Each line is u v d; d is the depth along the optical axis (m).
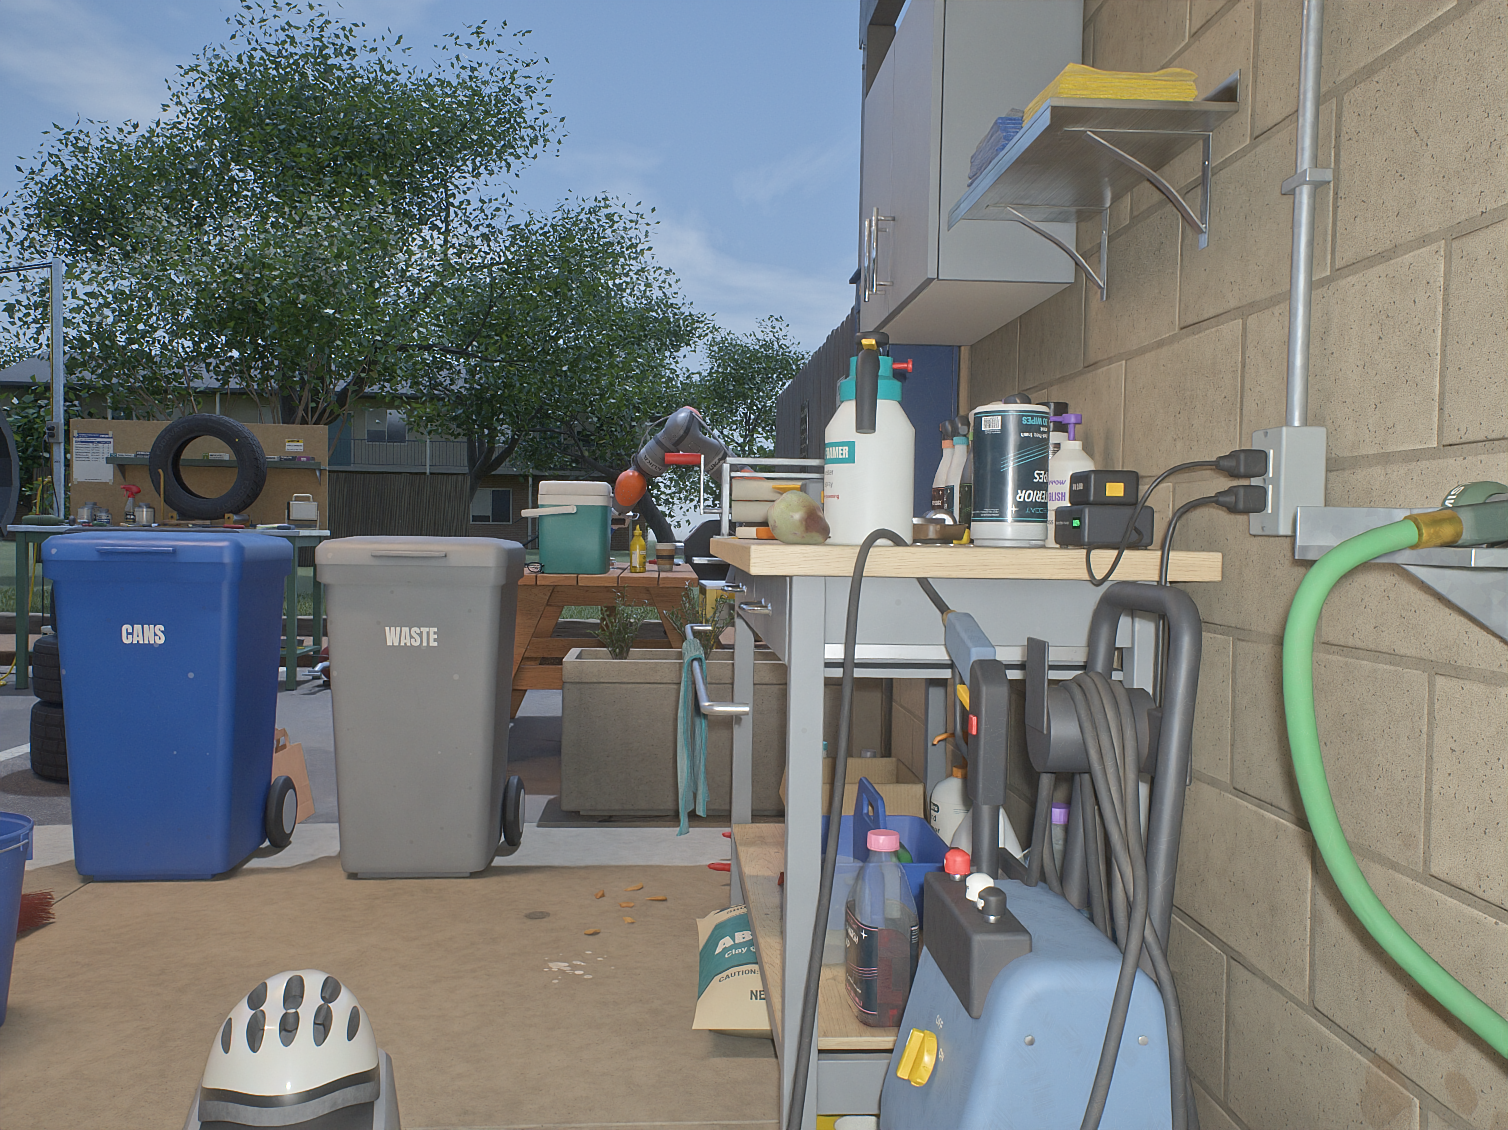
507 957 2.692
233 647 3.192
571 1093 2.054
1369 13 1.310
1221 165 1.648
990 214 2.094
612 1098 2.038
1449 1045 1.153
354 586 3.179
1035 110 1.731
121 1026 2.314
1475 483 1.042
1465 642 1.134
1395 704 1.239
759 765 4.016
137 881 3.235
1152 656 1.646
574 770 3.977
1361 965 1.293
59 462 7.388
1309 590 0.869
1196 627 1.078
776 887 2.374
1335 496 1.352
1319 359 1.389
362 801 3.237
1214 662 1.638
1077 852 1.277
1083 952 1.084
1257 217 1.540
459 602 3.200
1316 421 1.392
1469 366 1.134
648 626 9.353
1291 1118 1.433
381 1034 2.282
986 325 2.665
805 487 1.946
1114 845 1.095
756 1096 2.053
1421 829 1.196
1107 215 2.041
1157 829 1.080
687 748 2.128
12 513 7.730
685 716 2.126
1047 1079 1.046
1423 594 1.196
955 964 1.135
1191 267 1.728
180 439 7.020
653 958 2.697
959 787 2.439
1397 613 1.236
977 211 2.075
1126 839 1.124
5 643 8.361
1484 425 1.112
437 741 3.233
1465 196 1.147
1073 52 2.192
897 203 2.485
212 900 3.078
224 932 2.840
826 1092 1.644
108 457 7.260
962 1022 1.124
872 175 2.799
